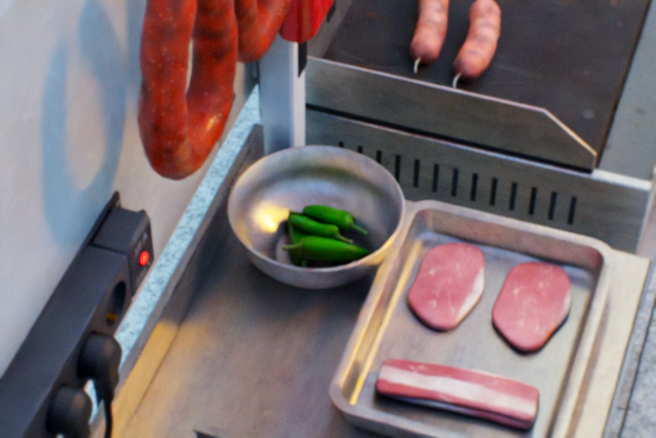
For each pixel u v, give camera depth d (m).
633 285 1.646
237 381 1.557
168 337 1.574
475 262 1.648
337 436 1.514
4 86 1.123
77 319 1.284
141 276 1.380
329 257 1.624
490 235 1.660
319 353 1.582
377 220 1.674
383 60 1.860
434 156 1.799
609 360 1.579
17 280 1.229
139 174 1.434
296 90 1.697
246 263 1.661
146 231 1.363
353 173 1.687
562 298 1.617
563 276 1.637
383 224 1.667
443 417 1.525
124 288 1.349
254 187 1.672
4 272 1.202
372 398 1.539
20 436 1.206
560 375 1.561
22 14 1.123
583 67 1.855
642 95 1.853
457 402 1.519
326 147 1.679
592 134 1.779
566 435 1.516
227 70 1.318
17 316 1.246
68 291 1.304
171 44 1.183
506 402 1.518
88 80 1.267
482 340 1.590
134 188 1.430
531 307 1.608
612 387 1.556
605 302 1.630
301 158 1.686
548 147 1.739
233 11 1.279
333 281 1.587
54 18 1.176
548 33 1.895
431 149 1.793
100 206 1.360
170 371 1.565
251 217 1.671
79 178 1.299
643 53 1.903
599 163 1.777
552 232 1.640
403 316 1.610
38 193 1.227
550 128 1.719
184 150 1.251
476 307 1.619
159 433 1.515
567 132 1.715
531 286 1.626
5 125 1.140
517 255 1.664
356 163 1.679
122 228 1.352
